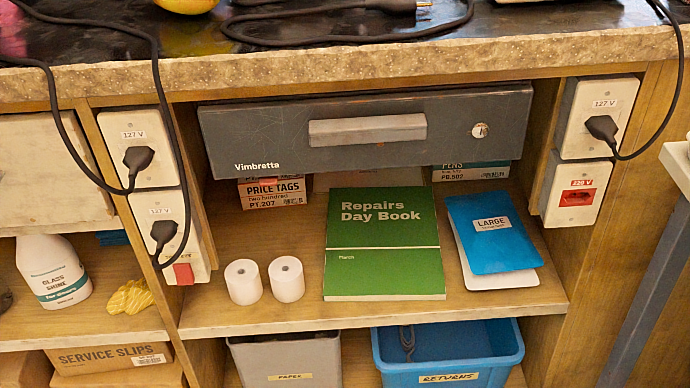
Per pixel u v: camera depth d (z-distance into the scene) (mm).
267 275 1088
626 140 785
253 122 716
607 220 884
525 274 1039
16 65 651
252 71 656
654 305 865
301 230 1170
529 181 1187
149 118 715
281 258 1041
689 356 1144
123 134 728
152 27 704
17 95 661
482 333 1395
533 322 1222
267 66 653
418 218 1157
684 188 694
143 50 663
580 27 657
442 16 692
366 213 1174
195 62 645
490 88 712
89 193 781
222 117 709
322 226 1175
